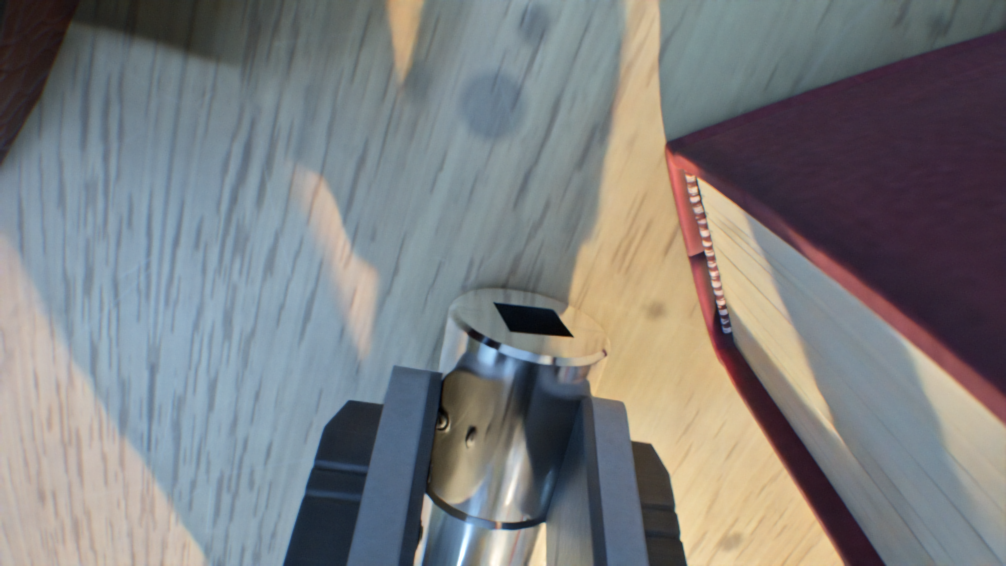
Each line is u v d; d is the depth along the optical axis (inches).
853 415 2.15
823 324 2.15
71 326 3.63
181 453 4.18
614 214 3.51
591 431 3.02
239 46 2.92
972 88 2.21
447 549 3.54
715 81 3.17
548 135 3.27
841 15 3.01
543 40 3.02
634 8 2.96
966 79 2.33
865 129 2.22
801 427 2.91
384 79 3.07
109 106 2.99
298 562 2.36
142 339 3.72
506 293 3.54
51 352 3.71
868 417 2.01
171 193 3.27
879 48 3.10
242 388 3.95
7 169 3.09
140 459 4.19
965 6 2.97
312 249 3.51
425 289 3.68
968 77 2.34
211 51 2.92
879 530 2.26
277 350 3.82
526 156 3.32
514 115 3.20
